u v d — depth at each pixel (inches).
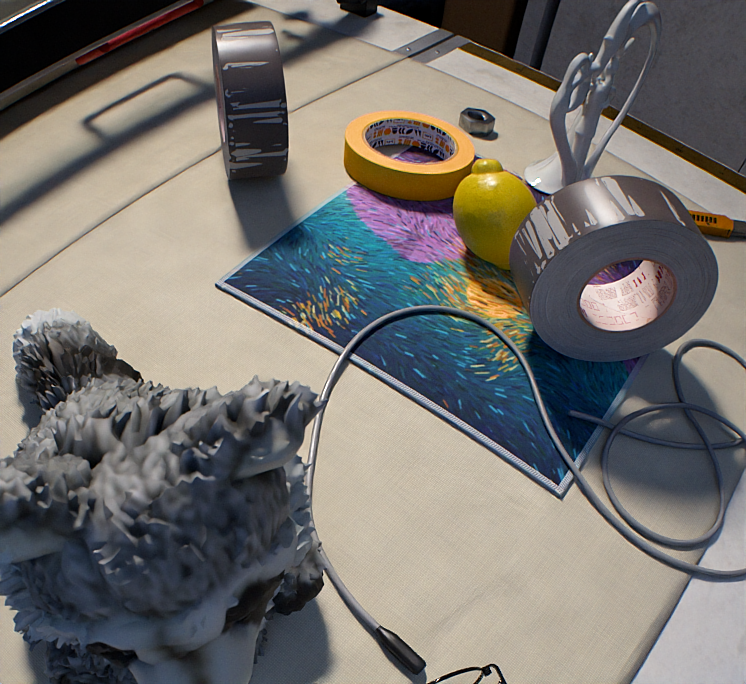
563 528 16.99
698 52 52.14
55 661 14.31
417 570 16.61
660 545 16.85
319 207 20.98
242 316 19.34
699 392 18.67
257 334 19.09
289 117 23.39
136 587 8.72
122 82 24.93
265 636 16.08
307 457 17.67
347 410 18.16
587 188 14.42
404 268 19.92
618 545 16.84
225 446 8.51
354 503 17.21
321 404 9.08
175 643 9.30
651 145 23.75
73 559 8.70
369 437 17.87
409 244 20.34
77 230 20.98
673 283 15.66
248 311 19.41
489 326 18.96
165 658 9.48
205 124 23.27
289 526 10.26
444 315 19.24
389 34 26.67
